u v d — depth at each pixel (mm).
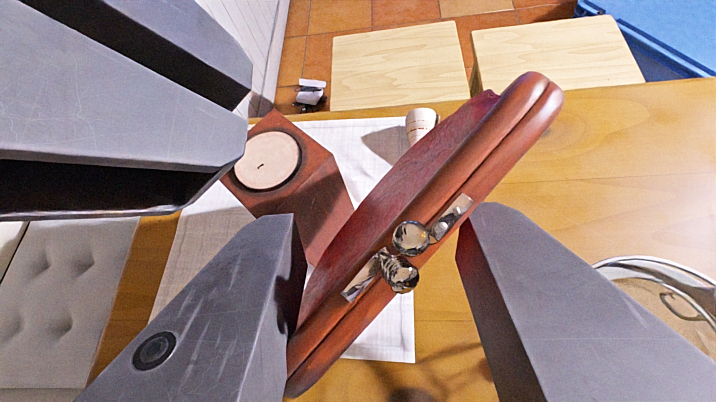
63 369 507
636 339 57
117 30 60
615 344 57
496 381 74
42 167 57
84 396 58
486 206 92
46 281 575
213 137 61
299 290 99
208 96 75
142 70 55
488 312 77
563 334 59
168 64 67
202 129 60
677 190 252
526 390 58
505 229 83
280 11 1539
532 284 69
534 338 59
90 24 59
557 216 257
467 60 1337
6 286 585
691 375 52
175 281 281
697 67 798
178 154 54
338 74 790
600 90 301
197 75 70
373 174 297
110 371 62
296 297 95
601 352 56
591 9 933
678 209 245
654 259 151
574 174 270
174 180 74
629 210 250
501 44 753
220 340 65
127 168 67
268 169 172
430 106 322
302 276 104
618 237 243
